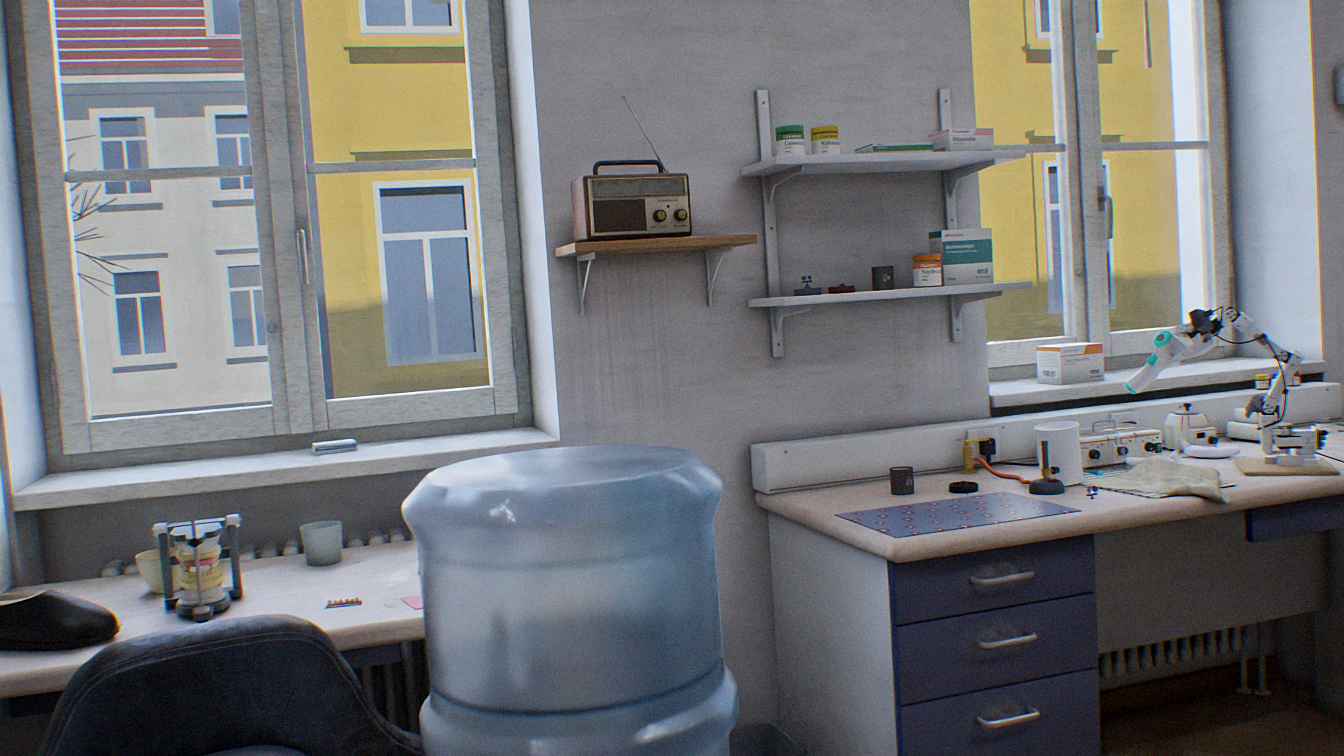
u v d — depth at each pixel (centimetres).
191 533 186.0
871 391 274.8
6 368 223.2
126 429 252.1
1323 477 230.9
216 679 112.0
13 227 237.3
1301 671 333.1
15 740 221.2
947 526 208.5
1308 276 319.7
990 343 319.1
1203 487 220.3
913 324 277.4
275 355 261.1
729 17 259.7
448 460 243.3
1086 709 219.2
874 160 247.0
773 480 255.6
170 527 192.7
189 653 110.4
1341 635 305.9
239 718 114.0
